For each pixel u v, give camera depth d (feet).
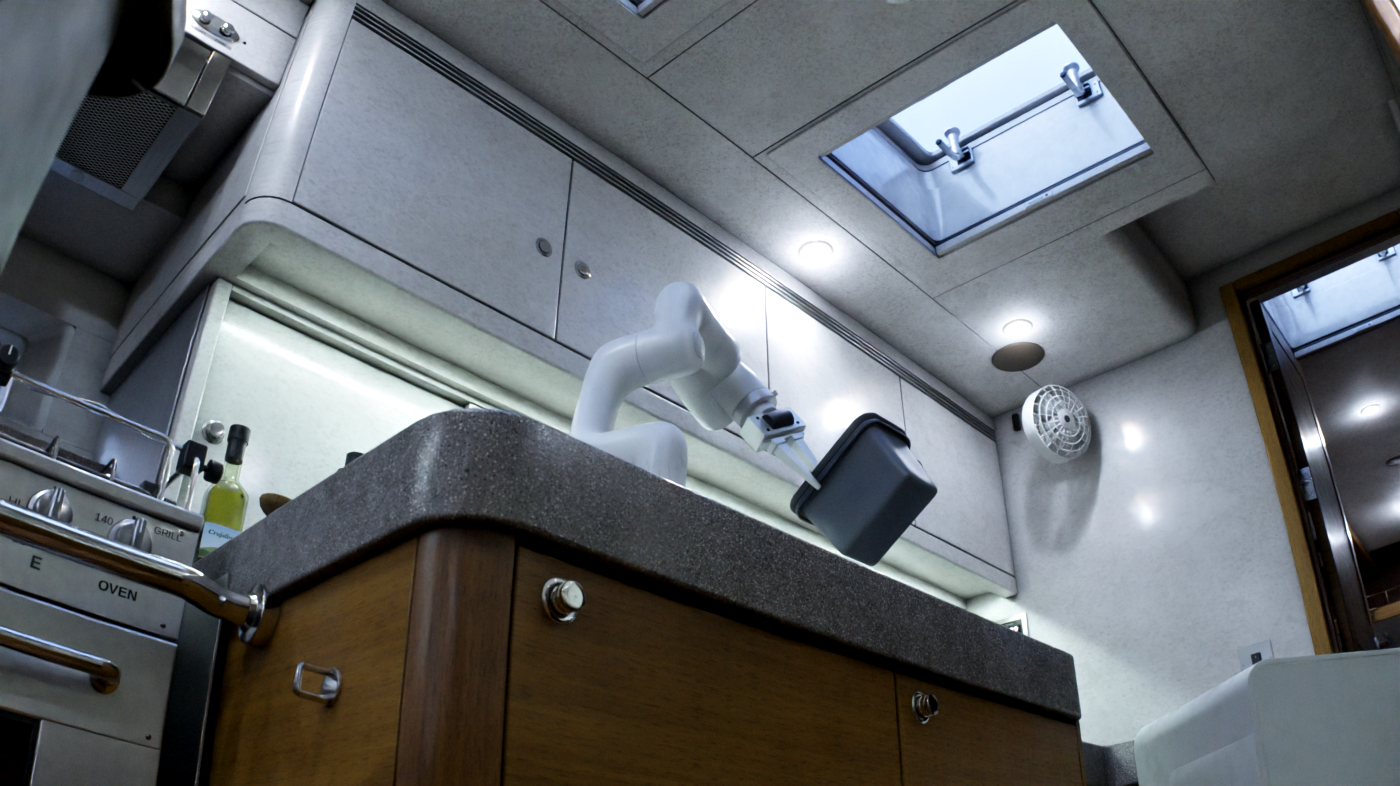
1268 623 7.752
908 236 7.912
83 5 1.015
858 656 3.694
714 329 5.348
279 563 3.123
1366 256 9.065
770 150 7.113
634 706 2.767
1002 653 4.383
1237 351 8.829
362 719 2.529
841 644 3.559
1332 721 4.324
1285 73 6.404
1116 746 7.146
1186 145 7.021
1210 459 8.649
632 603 2.907
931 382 9.598
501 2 5.926
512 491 2.670
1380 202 8.293
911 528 8.355
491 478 2.659
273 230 4.790
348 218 5.117
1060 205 7.604
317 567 2.916
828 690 3.444
